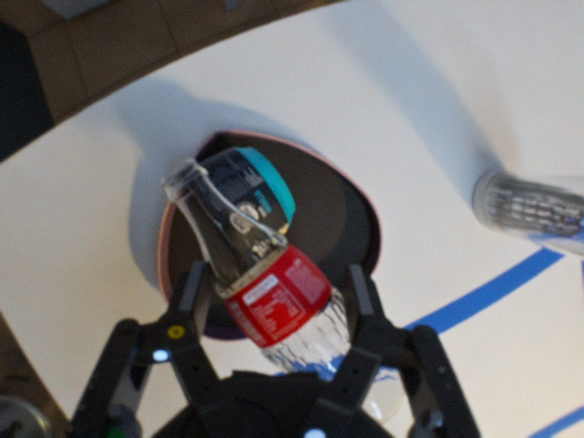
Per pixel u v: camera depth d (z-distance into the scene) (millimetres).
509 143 361
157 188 335
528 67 350
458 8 332
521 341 406
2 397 891
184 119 328
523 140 362
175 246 341
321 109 338
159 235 312
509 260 383
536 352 413
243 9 1104
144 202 336
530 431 440
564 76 356
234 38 320
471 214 369
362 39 330
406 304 377
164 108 324
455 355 395
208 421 91
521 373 416
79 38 1056
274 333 160
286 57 327
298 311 160
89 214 332
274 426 99
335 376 111
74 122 316
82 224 332
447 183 361
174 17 1085
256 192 255
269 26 321
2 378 1219
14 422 910
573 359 426
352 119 342
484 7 334
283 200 269
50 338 347
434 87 344
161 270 320
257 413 103
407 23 331
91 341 352
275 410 105
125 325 127
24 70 963
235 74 325
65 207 328
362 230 355
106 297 346
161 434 92
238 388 111
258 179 257
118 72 1096
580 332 419
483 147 359
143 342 129
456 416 99
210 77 324
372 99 341
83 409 93
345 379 110
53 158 319
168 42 1099
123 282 345
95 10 1034
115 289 346
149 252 343
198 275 161
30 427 918
